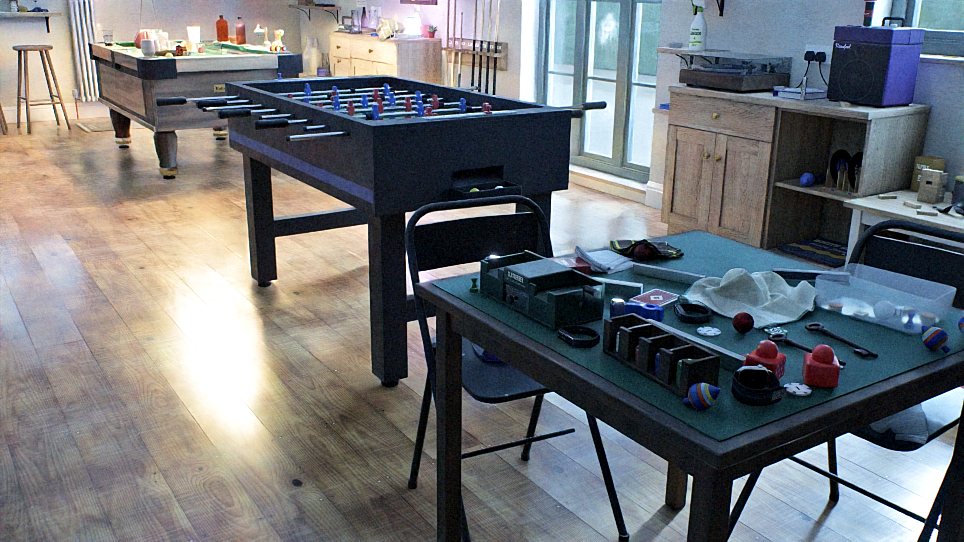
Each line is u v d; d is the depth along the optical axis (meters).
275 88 3.775
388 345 2.922
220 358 3.210
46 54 7.873
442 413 1.813
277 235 3.940
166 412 2.803
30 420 2.742
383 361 2.934
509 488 2.402
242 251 4.488
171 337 3.394
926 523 1.835
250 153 3.614
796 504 2.344
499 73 6.675
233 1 9.266
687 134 4.550
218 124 6.015
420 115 3.244
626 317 1.428
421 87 3.805
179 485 2.398
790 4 4.447
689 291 1.714
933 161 3.797
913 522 2.271
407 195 2.764
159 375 3.066
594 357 1.411
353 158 2.784
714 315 1.597
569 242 4.713
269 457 2.545
